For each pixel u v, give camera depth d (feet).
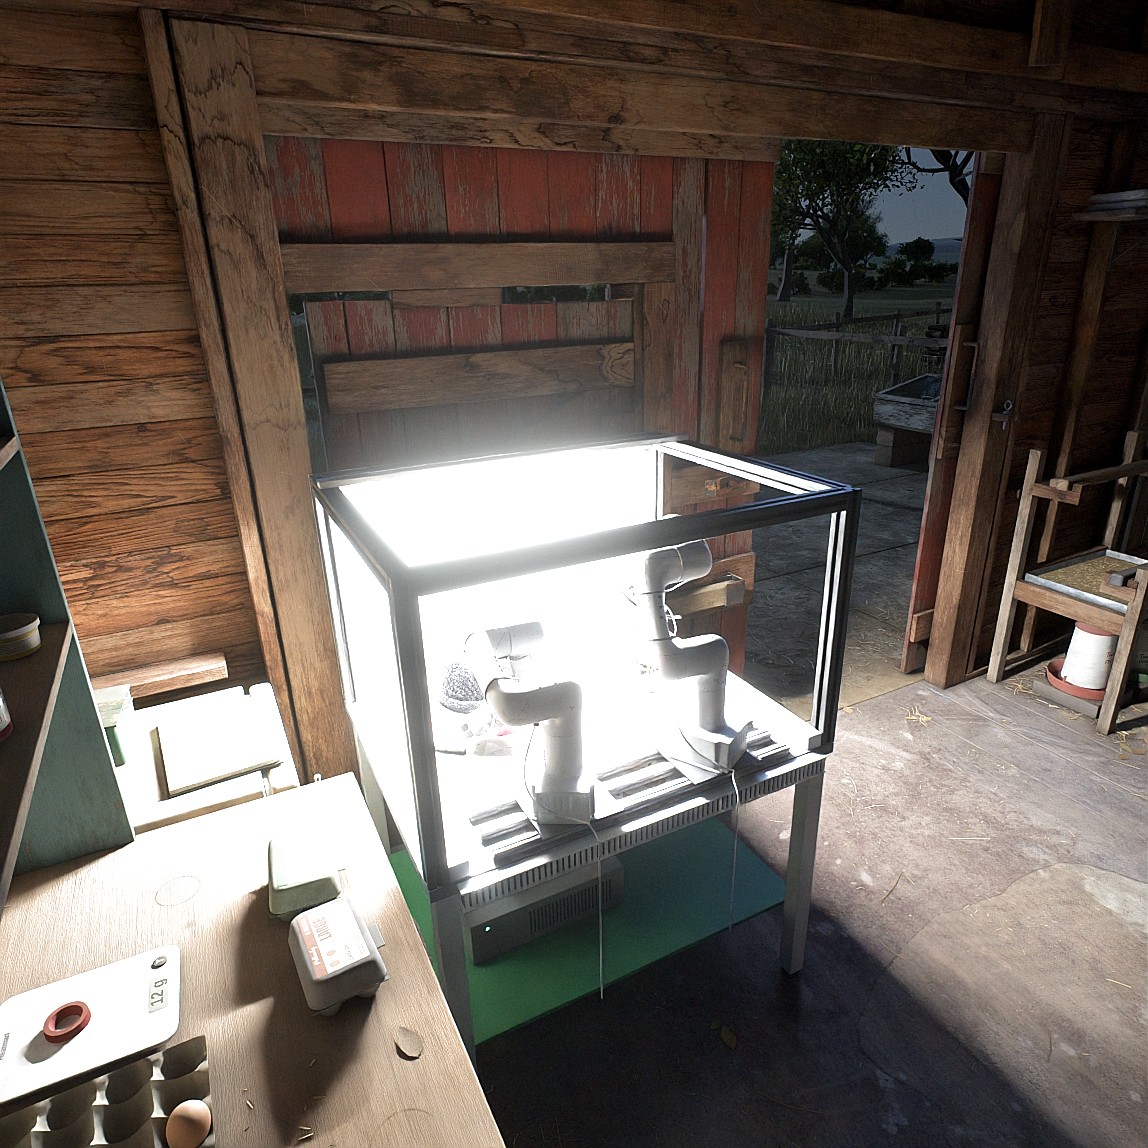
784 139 74.902
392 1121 2.890
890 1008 6.322
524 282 6.772
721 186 7.463
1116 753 9.551
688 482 8.304
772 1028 6.184
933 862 7.873
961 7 7.871
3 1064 3.083
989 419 9.684
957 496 10.284
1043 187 8.830
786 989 6.518
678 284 7.580
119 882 4.101
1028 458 10.815
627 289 7.284
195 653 6.343
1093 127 9.337
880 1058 5.922
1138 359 11.265
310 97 5.311
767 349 37.357
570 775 4.878
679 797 5.209
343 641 6.310
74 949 3.689
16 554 3.699
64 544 5.653
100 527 5.727
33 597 3.789
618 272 7.158
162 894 4.011
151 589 6.033
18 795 2.539
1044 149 8.648
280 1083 3.039
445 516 6.485
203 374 5.735
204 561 6.145
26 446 5.363
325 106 5.661
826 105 7.240
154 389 5.614
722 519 4.589
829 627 5.406
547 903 6.066
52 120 4.891
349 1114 2.918
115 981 3.441
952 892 7.486
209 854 4.286
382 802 6.873
